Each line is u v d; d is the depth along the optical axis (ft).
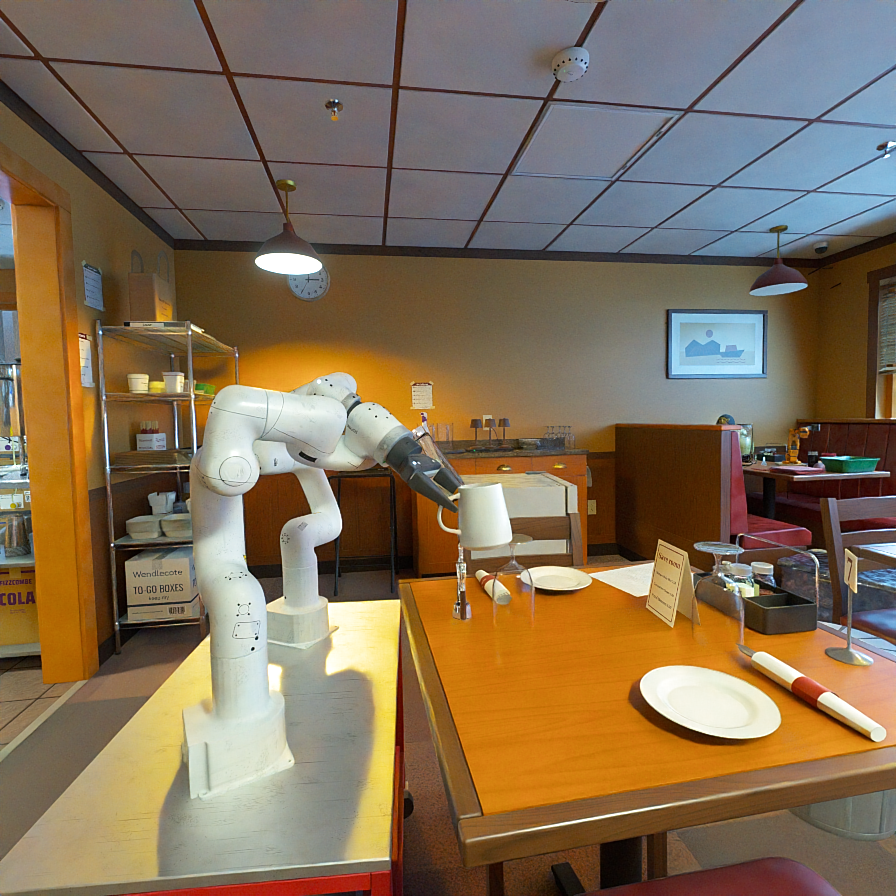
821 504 5.571
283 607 3.744
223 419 2.257
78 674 7.171
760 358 13.366
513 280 12.252
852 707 2.021
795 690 2.198
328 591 10.704
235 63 5.650
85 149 7.347
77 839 1.989
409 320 11.913
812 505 11.624
